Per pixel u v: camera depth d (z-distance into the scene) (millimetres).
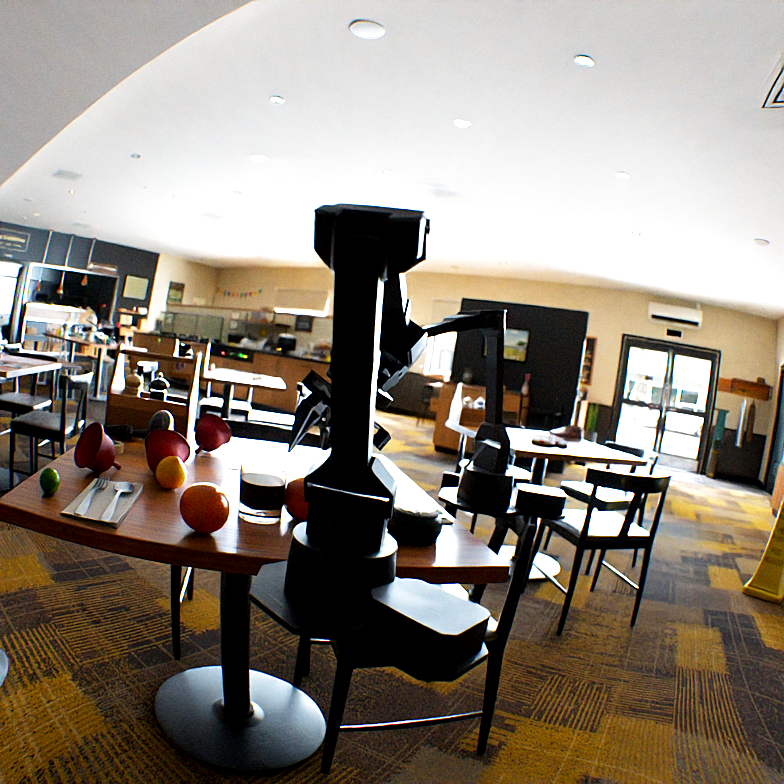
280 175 5325
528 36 2101
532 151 3774
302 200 6288
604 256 6491
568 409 5991
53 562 1564
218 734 958
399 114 3515
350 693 1350
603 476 1885
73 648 1098
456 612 473
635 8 1573
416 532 802
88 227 8440
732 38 1581
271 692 1235
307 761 968
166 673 1189
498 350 1099
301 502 809
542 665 1632
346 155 4549
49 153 4017
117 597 1531
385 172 4909
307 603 514
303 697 1250
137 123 3621
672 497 5248
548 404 6119
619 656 1680
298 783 867
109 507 655
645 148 3093
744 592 2250
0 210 6394
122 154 4440
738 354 7179
